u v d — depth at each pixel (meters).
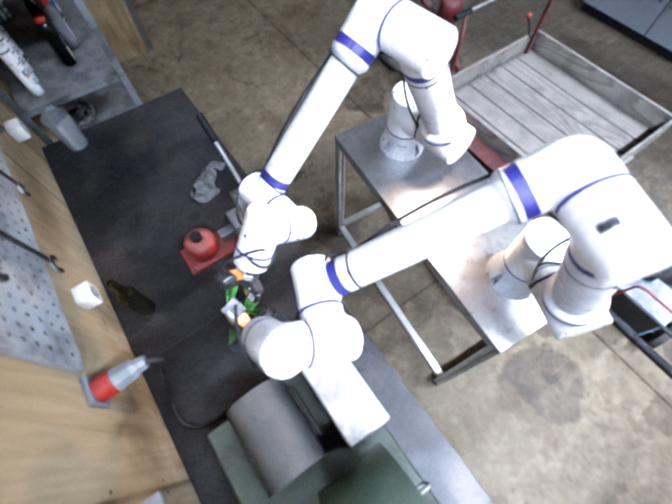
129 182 1.617
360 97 3.137
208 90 3.186
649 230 0.536
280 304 1.357
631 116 2.331
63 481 0.641
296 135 1.008
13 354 0.697
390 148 1.612
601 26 3.570
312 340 0.752
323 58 3.373
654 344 2.021
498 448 1.929
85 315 1.109
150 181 1.618
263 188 1.071
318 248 2.475
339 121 3.010
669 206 2.615
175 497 0.968
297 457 0.878
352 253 0.808
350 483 0.752
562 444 1.936
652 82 3.204
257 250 0.943
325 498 0.754
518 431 1.965
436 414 2.005
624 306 2.079
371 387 1.223
